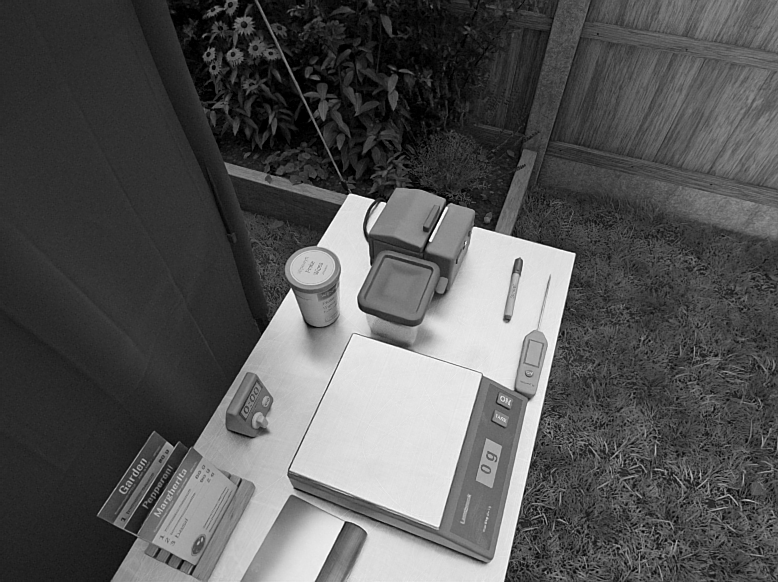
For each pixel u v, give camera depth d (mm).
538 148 2153
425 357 789
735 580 1397
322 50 1974
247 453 773
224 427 798
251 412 764
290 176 2078
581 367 1802
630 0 1685
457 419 730
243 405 741
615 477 1578
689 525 1480
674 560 1434
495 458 726
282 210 2148
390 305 812
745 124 1846
